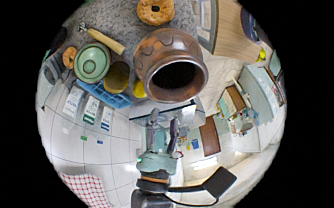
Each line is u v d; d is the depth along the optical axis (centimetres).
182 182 211.4
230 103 158.6
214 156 265.8
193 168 274.2
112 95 31.0
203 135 346.3
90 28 7.8
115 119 52.9
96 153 27.7
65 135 13.8
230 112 164.3
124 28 12.2
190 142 346.9
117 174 32.6
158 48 9.2
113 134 46.3
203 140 334.3
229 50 17.3
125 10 7.8
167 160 8.9
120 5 5.9
